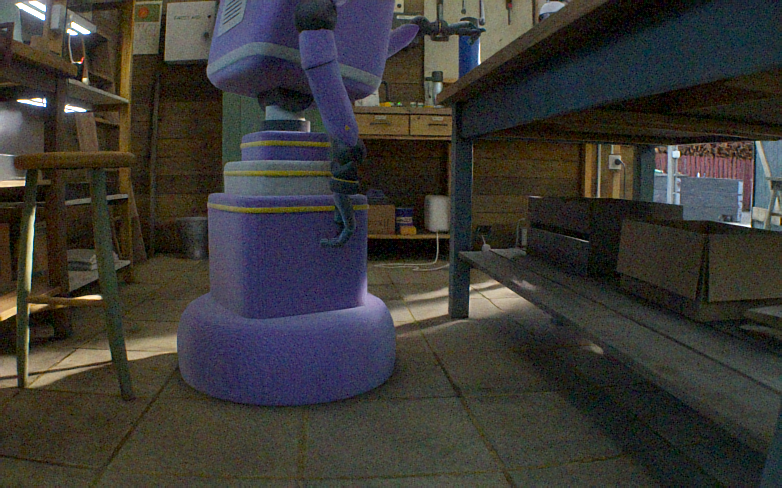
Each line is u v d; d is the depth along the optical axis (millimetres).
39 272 1943
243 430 1109
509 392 1330
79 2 2295
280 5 1195
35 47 1357
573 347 1680
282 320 1281
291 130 1396
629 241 1296
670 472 893
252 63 1235
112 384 1308
